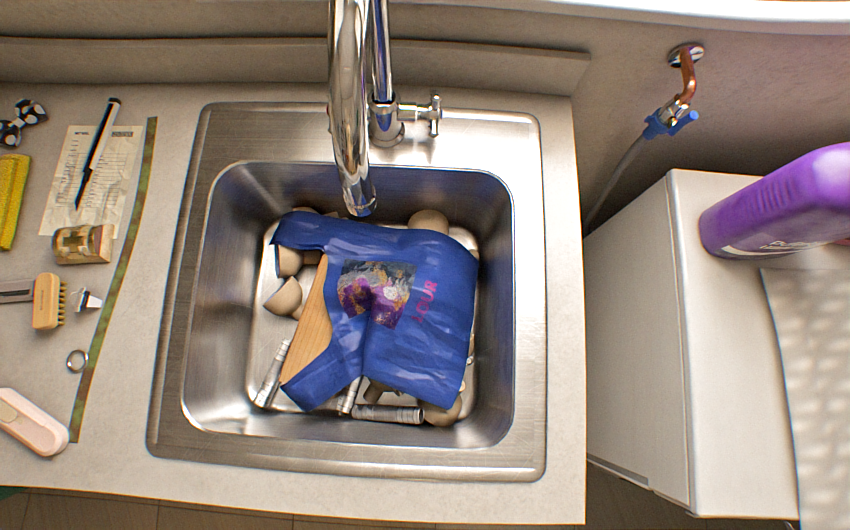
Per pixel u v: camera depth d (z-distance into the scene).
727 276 0.604
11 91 0.615
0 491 1.094
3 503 1.287
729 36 0.495
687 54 0.521
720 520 1.287
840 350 0.577
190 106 0.607
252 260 0.729
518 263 0.552
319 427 0.591
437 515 0.484
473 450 0.501
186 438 0.499
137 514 1.284
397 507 0.486
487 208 0.666
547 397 0.514
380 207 0.719
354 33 0.224
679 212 0.627
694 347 0.579
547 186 0.580
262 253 0.760
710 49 0.518
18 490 1.170
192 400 0.533
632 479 0.701
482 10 0.493
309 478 0.493
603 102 0.650
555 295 0.545
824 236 0.488
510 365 0.535
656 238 0.684
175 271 0.546
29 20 0.523
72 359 0.522
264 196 0.688
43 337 0.528
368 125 0.588
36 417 0.491
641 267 0.729
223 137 0.592
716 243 0.583
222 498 0.486
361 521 1.290
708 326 0.586
